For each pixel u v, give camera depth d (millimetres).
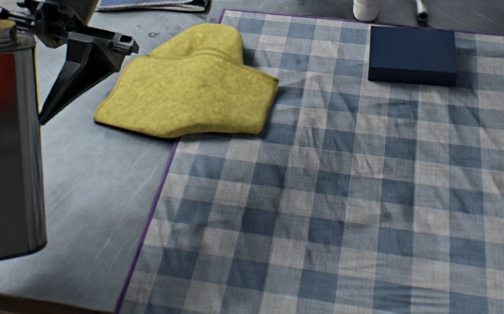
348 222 719
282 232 714
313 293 664
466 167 763
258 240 708
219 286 673
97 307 664
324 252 695
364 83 862
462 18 945
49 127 833
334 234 709
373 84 860
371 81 864
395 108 830
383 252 692
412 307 650
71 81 654
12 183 619
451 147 784
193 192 754
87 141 814
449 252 689
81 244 715
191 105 808
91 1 685
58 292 677
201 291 670
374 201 736
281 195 747
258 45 921
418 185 749
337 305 654
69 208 747
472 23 937
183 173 773
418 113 823
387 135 801
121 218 736
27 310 686
